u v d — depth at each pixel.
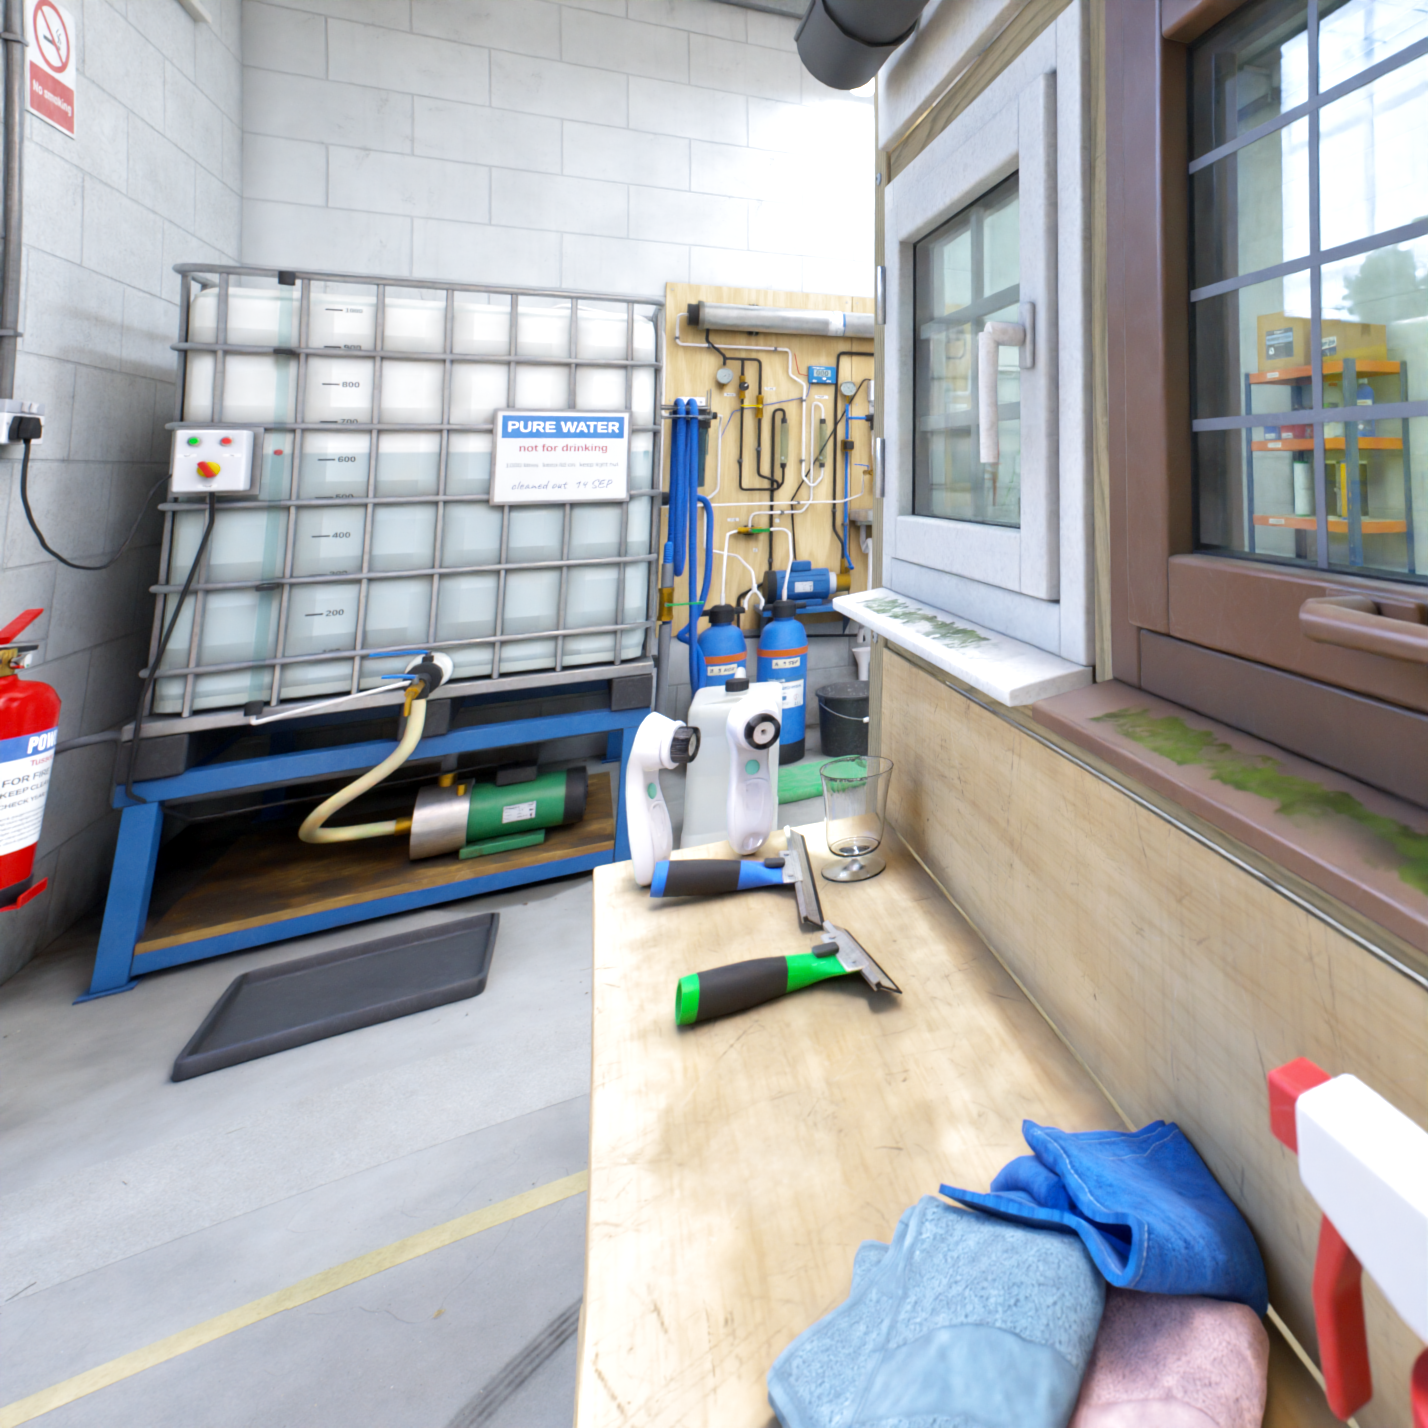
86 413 2.523
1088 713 0.672
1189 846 0.653
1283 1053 0.569
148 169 2.825
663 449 3.962
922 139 1.245
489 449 2.669
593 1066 0.805
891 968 0.918
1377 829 0.459
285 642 2.472
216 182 3.284
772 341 4.170
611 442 2.766
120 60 2.694
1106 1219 0.524
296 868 2.704
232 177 3.420
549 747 3.757
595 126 3.964
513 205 3.825
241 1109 1.890
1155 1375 0.498
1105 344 0.785
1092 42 0.821
